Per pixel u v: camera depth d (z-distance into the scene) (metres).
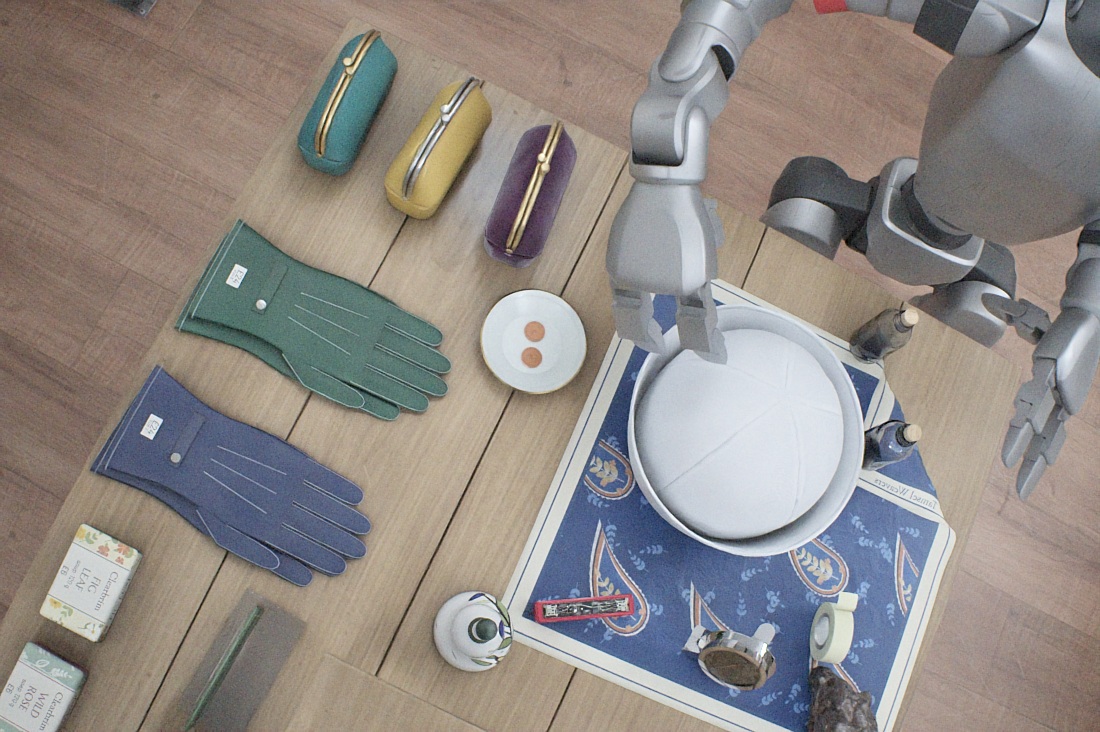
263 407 0.980
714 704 0.986
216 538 0.934
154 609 0.921
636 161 0.857
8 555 1.626
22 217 1.757
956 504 1.075
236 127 1.860
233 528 0.939
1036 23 0.819
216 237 1.010
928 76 2.140
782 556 1.030
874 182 1.224
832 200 1.203
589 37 2.021
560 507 1.005
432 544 0.978
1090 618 1.919
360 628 0.949
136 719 0.896
